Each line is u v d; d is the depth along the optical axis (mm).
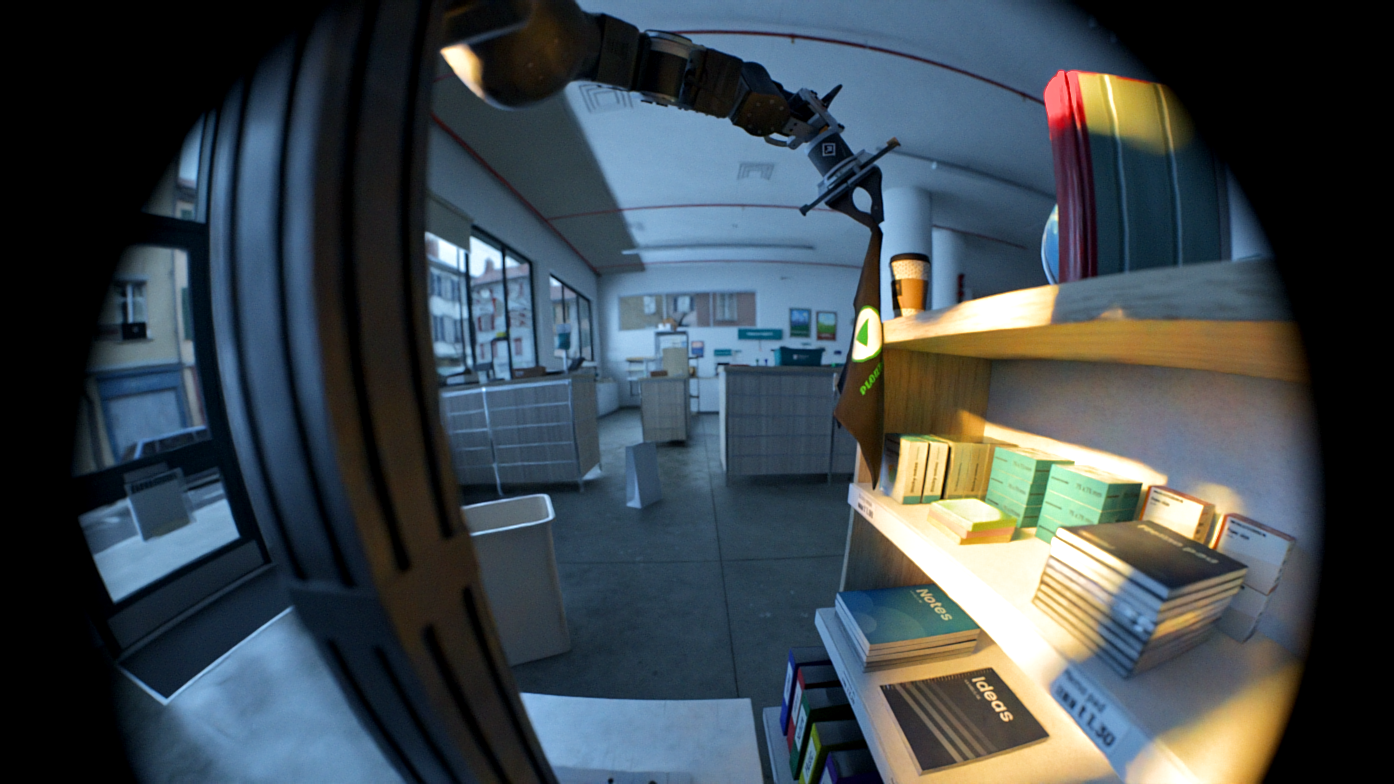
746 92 310
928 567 381
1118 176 147
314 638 112
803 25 1838
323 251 71
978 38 1519
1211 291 82
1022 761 329
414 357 125
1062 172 179
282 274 71
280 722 706
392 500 112
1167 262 150
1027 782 301
